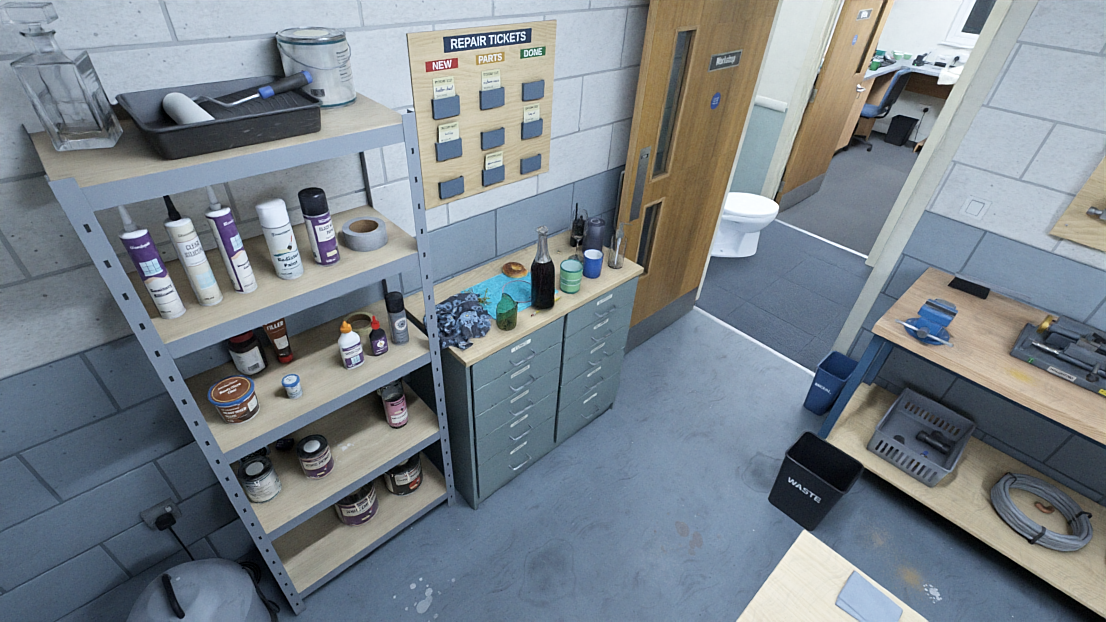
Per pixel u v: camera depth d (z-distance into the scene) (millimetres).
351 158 1576
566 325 2033
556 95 2019
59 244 1197
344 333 1544
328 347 1697
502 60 1765
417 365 1701
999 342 1952
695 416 2775
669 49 2040
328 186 1569
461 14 1595
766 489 2440
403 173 1724
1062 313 2109
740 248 4081
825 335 3393
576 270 2057
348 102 1327
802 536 1328
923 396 2494
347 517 2015
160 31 1139
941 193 2249
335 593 1971
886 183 5522
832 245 4368
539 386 2110
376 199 1702
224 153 1050
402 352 1698
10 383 1262
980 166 2116
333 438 1900
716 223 3118
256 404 1456
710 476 2480
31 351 1260
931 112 6468
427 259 1510
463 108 1752
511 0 1688
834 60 3985
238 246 1213
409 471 2101
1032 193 2032
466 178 1904
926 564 2192
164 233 1332
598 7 1951
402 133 1266
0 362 1228
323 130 1183
